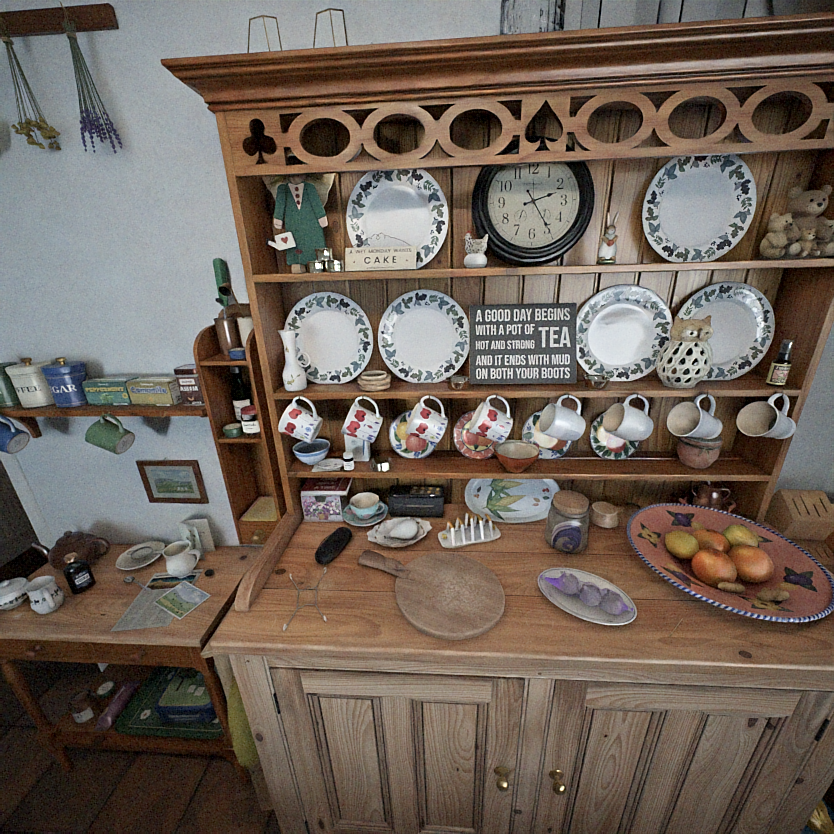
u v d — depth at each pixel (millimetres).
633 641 819
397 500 1236
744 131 779
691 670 779
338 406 1219
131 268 1133
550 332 1053
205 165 1024
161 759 1481
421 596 924
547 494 1242
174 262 1119
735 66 733
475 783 1021
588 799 1013
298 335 1120
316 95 791
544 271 896
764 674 770
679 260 960
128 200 1066
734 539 959
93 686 1557
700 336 932
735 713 845
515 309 1059
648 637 827
